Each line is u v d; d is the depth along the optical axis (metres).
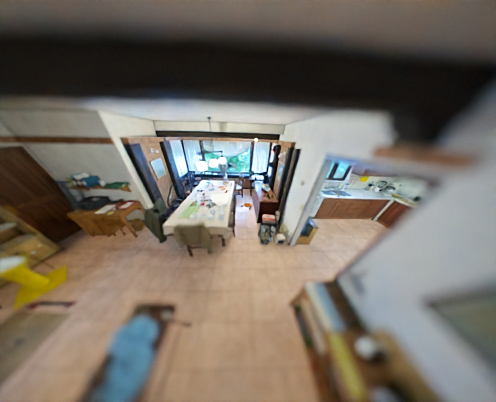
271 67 0.419
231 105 0.546
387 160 0.803
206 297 1.636
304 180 1.947
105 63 0.400
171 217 2.129
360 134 1.012
